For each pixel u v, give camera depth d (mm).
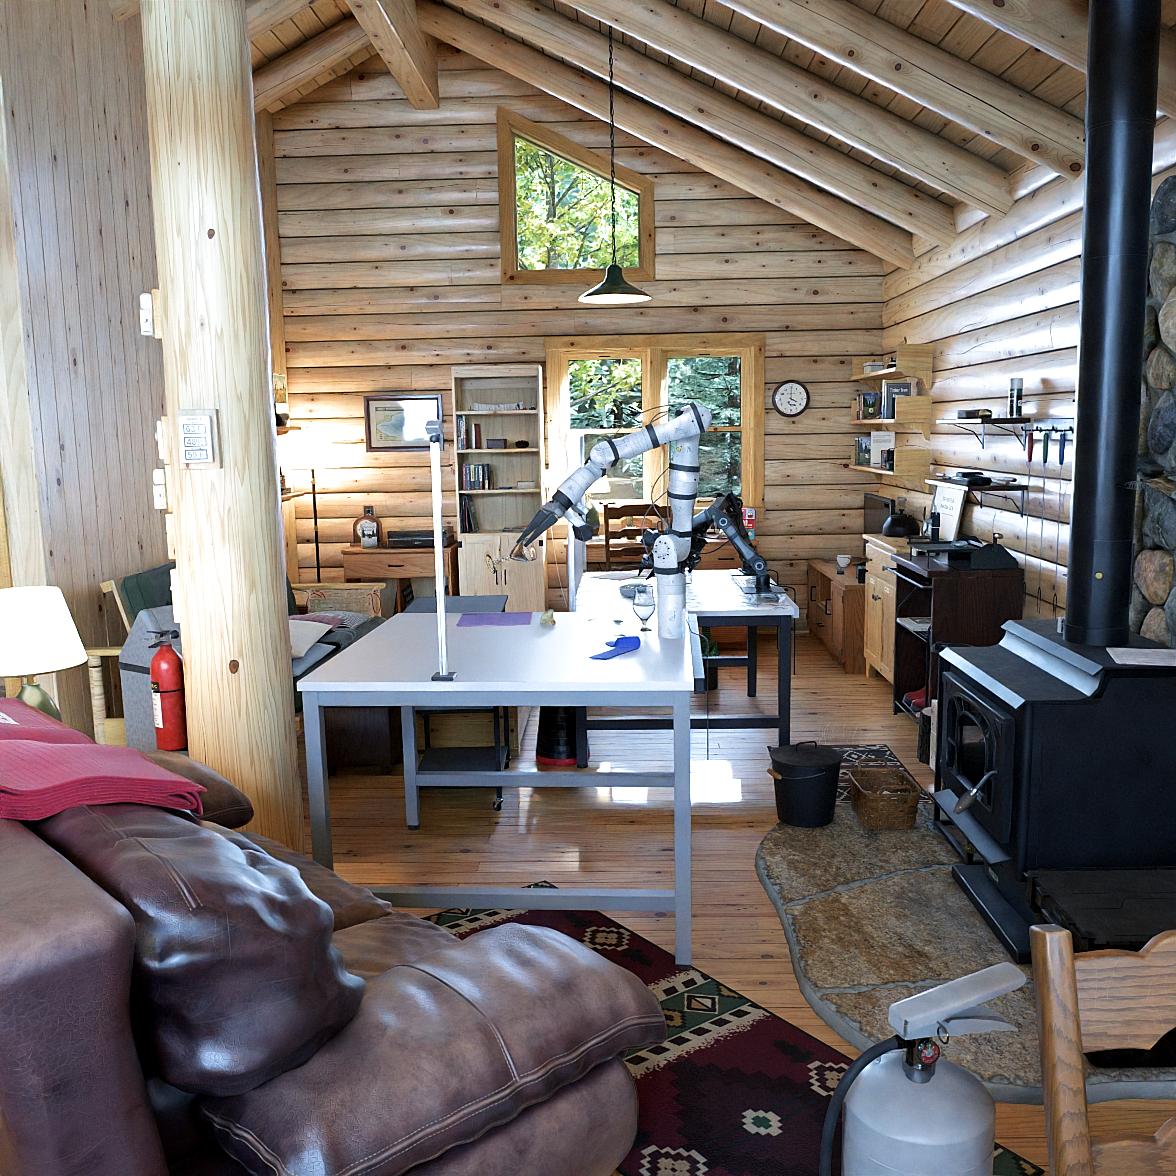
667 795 4464
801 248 7460
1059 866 2832
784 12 4147
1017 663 3168
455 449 7414
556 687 2906
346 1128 1352
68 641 2921
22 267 4260
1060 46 3382
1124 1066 2425
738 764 4855
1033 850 2831
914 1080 1454
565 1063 1552
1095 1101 2385
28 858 1335
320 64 6655
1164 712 2761
